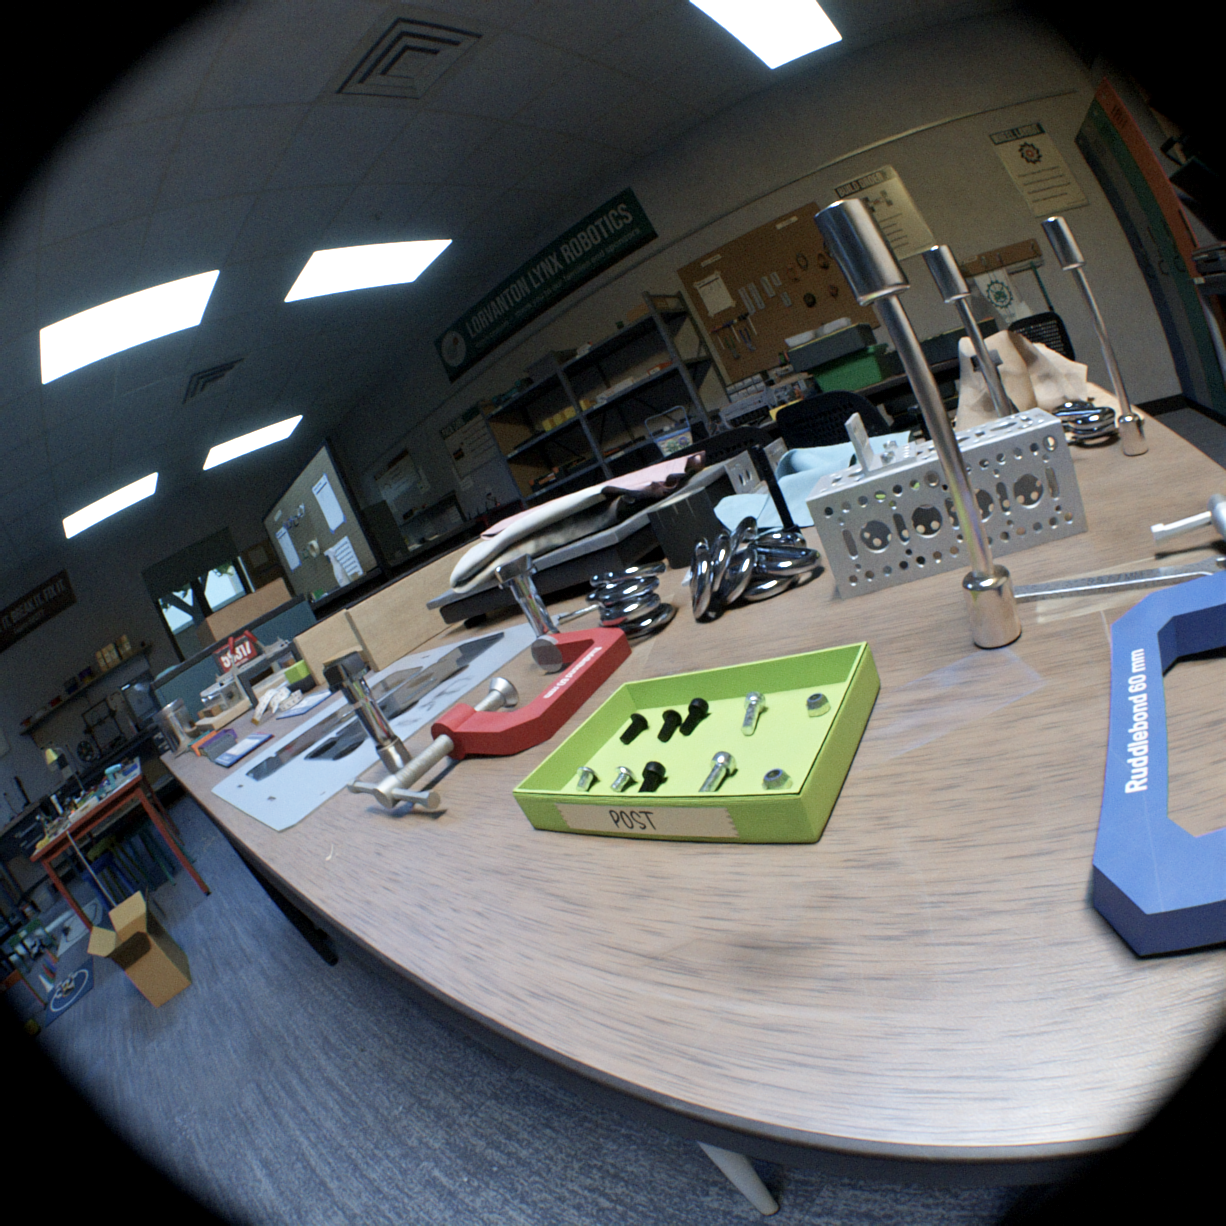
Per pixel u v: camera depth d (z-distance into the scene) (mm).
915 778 128
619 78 2259
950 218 2602
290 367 4243
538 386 4489
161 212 1490
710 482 601
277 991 1219
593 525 510
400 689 502
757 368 3796
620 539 479
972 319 242
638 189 3579
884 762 140
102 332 1920
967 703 143
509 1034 103
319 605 2633
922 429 354
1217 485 148
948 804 114
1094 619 139
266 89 1208
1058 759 104
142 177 1182
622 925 127
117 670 4340
